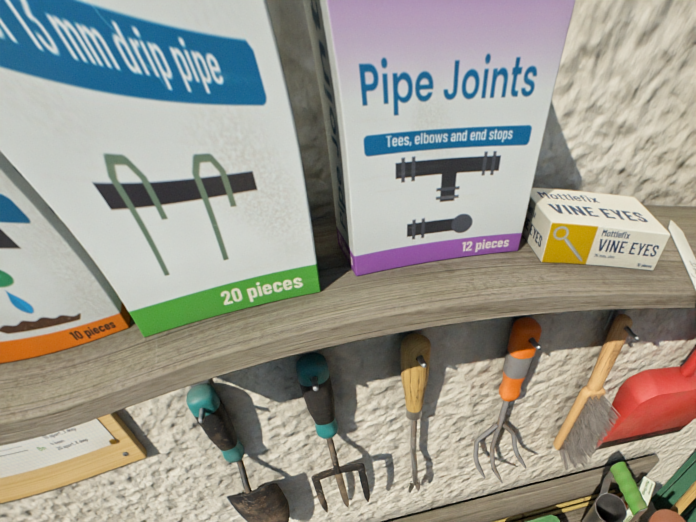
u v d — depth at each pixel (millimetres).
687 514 1355
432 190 211
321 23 146
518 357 484
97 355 218
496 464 778
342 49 143
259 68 136
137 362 216
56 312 200
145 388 216
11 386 205
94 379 210
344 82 150
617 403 670
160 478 509
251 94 140
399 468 691
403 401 545
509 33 158
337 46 142
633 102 265
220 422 426
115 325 222
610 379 630
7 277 182
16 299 189
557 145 279
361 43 144
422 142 182
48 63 130
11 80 132
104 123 140
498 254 271
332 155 200
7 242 172
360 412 539
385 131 171
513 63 166
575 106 257
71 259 183
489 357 515
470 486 827
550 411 669
